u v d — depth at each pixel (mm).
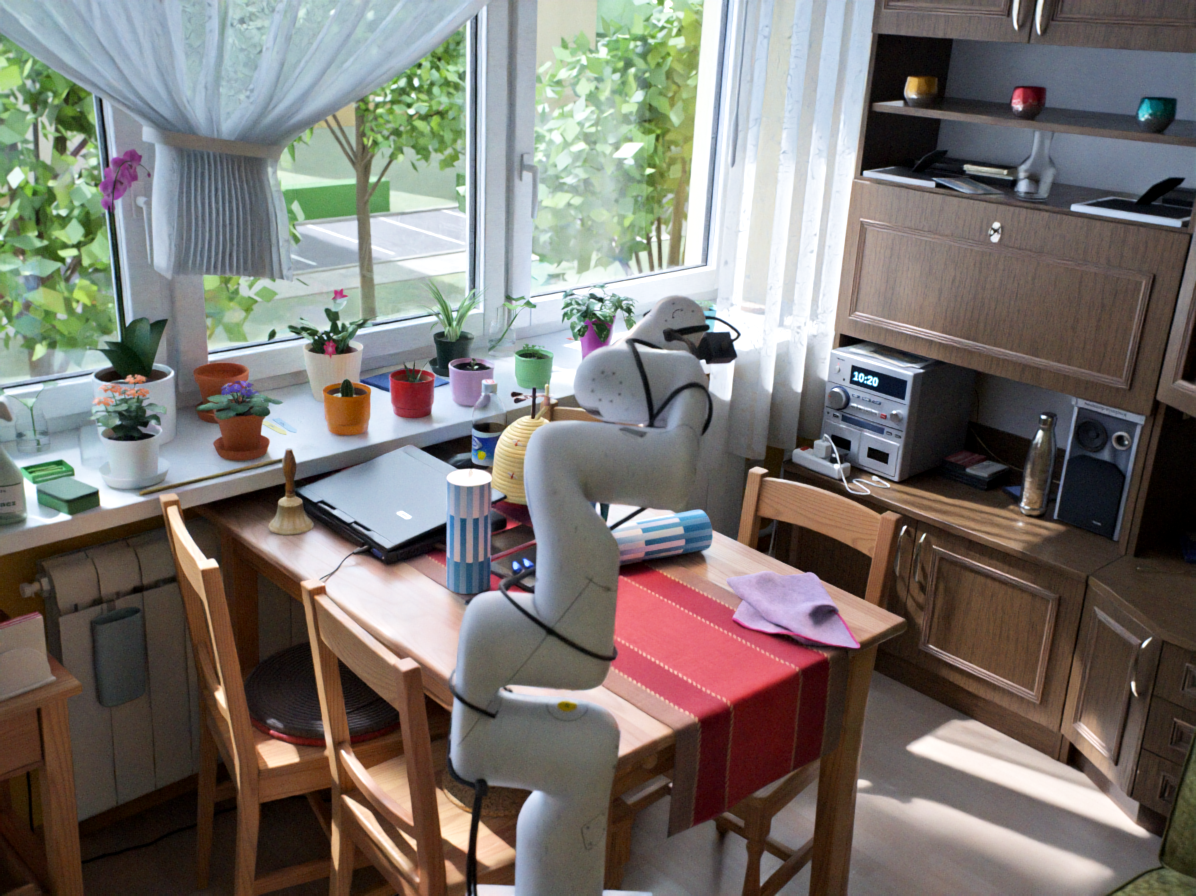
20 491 2257
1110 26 2870
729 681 2019
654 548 2369
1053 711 3154
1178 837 2443
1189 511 3254
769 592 2241
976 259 3207
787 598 2239
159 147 2175
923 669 3434
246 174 2246
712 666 2060
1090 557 3092
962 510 3322
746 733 1999
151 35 2086
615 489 1329
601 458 1323
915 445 3471
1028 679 3184
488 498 2212
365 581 2287
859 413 3509
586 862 1365
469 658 1310
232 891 2648
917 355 3501
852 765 2331
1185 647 2745
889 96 3408
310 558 2364
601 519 1316
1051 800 3051
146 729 2698
